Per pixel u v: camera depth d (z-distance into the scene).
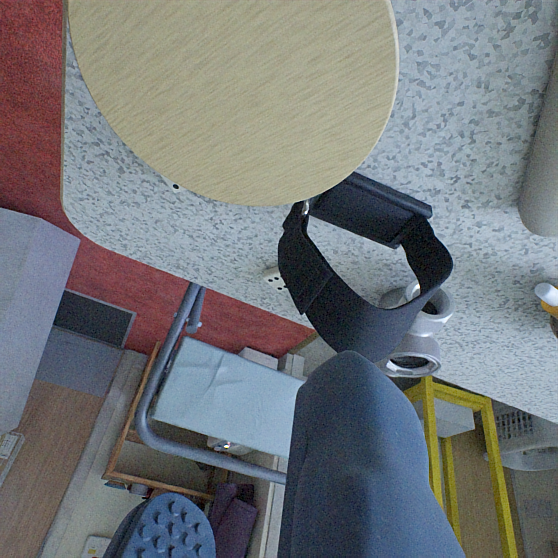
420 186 0.238
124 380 2.391
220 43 0.127
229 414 0.716
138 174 0.267
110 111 0.154
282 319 1.885
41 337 1.506
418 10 0.166
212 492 2.163
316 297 0.178
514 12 0.161
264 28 0.121
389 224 0.251
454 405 1.975
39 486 1.985
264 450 0.734
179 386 0.688
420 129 0.209
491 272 0.289
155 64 0.136
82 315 2.194
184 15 0.122
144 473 2.211
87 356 2.381
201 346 0.712
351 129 0.143
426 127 0.207
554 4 0.157
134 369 2.464
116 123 0.158
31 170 1.344
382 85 0.129
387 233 0.257
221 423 0.708
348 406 0.059
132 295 1.930
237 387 0.728
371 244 0.285
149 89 0.144
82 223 0.320
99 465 2.138
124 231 0.319
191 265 0.343
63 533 1.925
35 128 1.196
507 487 2.388
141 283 1.825
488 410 1.939
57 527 1.926
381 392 0.064
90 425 2.212
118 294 1.944
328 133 0.146
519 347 0.365
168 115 0.151
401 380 2.219
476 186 0.232
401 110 0.202
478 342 0.369
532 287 0.295
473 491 2.264
